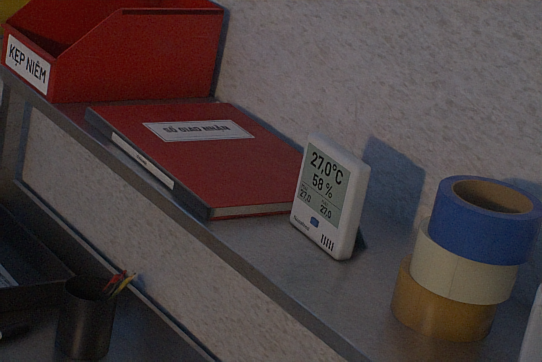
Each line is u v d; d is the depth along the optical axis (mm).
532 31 1457
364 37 1672
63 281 2140
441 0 1562
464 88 1543
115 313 2133
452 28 1551
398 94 1631
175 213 1551
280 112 1817
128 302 2099
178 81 1870
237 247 1474
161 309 2090
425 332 1366
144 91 1845
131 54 1809
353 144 1703
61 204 2318
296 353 1828
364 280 1458
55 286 2142
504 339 1391
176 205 1549
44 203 2367
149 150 1641
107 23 1768
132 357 2067
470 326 1362
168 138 1689
